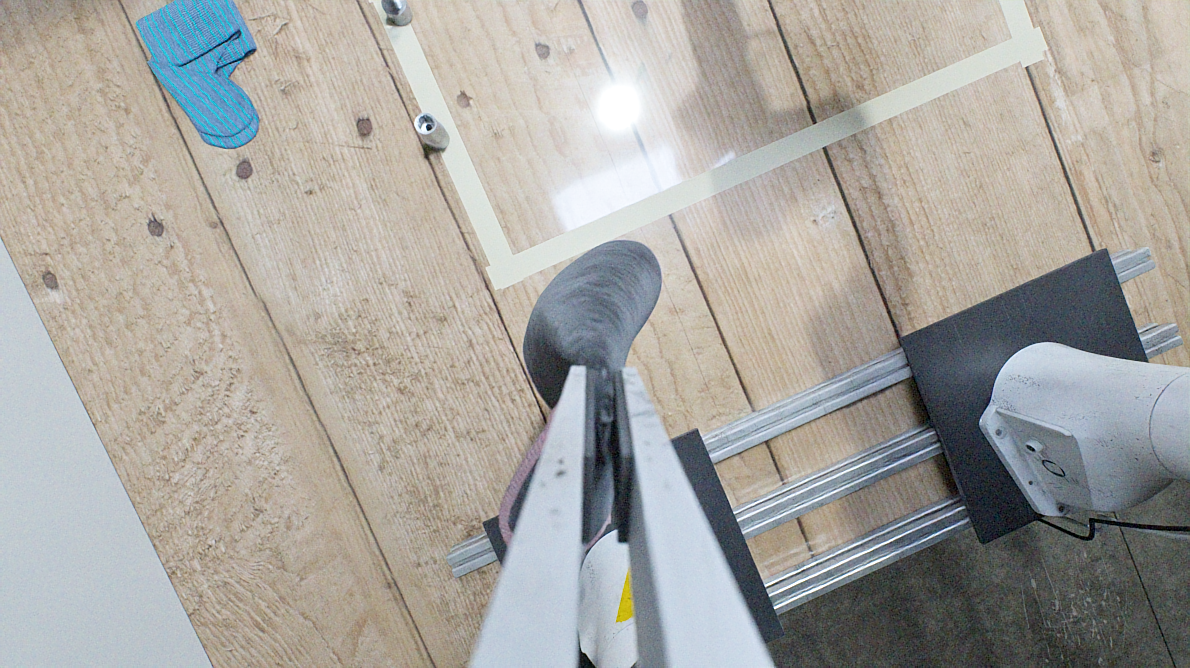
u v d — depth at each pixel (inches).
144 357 21.44
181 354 21.51
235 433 21.74
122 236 21.21
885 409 23.04
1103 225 23.19
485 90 21.68
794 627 60.90
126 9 20.88
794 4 22.15
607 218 22.12
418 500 22.21
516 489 4.51
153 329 21.41
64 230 21.10
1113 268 21.79
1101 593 62.58
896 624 61.49
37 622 16.93
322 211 21.55
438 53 21.53
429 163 21.68
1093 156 23.04
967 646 62.02
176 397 21.56
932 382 21.61
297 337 21.70
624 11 21.82
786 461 22.92
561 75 21.80
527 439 22.33
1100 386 18.04
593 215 22.09
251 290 21.54
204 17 20.55
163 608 21.06
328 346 21.78
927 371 21.58
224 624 22.02
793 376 22.78
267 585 22.04
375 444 22.03
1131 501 18.98
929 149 22.68
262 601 22.06
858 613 61.21
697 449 21.24
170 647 20.69
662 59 21.97
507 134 21.79
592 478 2.87
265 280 21.55
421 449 22.13
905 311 22.91
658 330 22.42
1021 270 23.09
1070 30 22.77
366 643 22.34
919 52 22.49
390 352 21.91
